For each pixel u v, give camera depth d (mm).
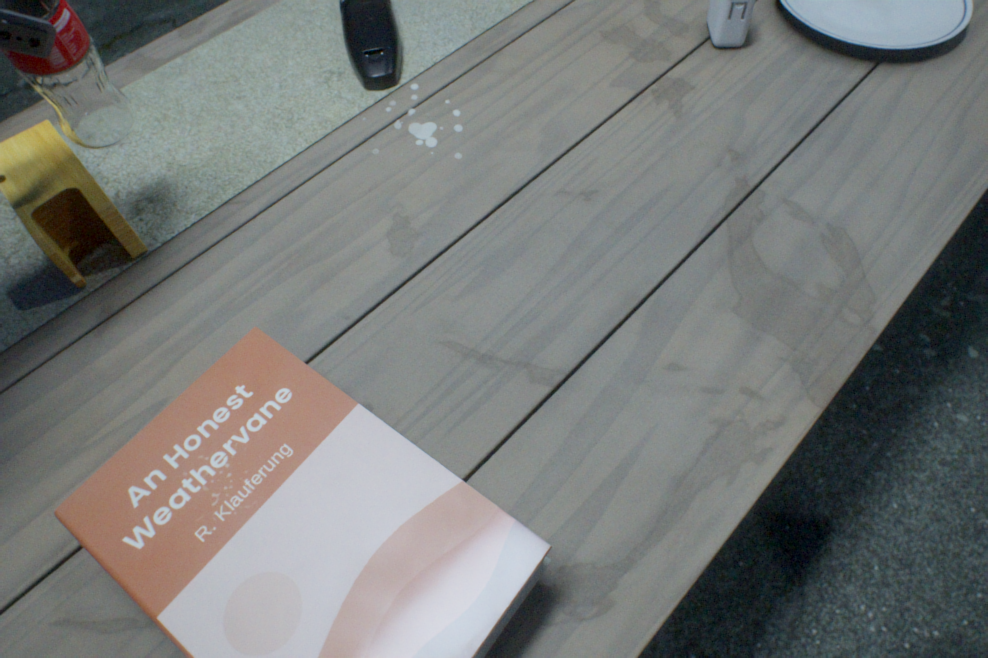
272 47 695
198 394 400
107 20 2035
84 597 404
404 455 375
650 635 384
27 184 511
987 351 1321
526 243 544
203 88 662
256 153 609
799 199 561
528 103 636
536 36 693
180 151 614
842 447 1222
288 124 629
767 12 706
